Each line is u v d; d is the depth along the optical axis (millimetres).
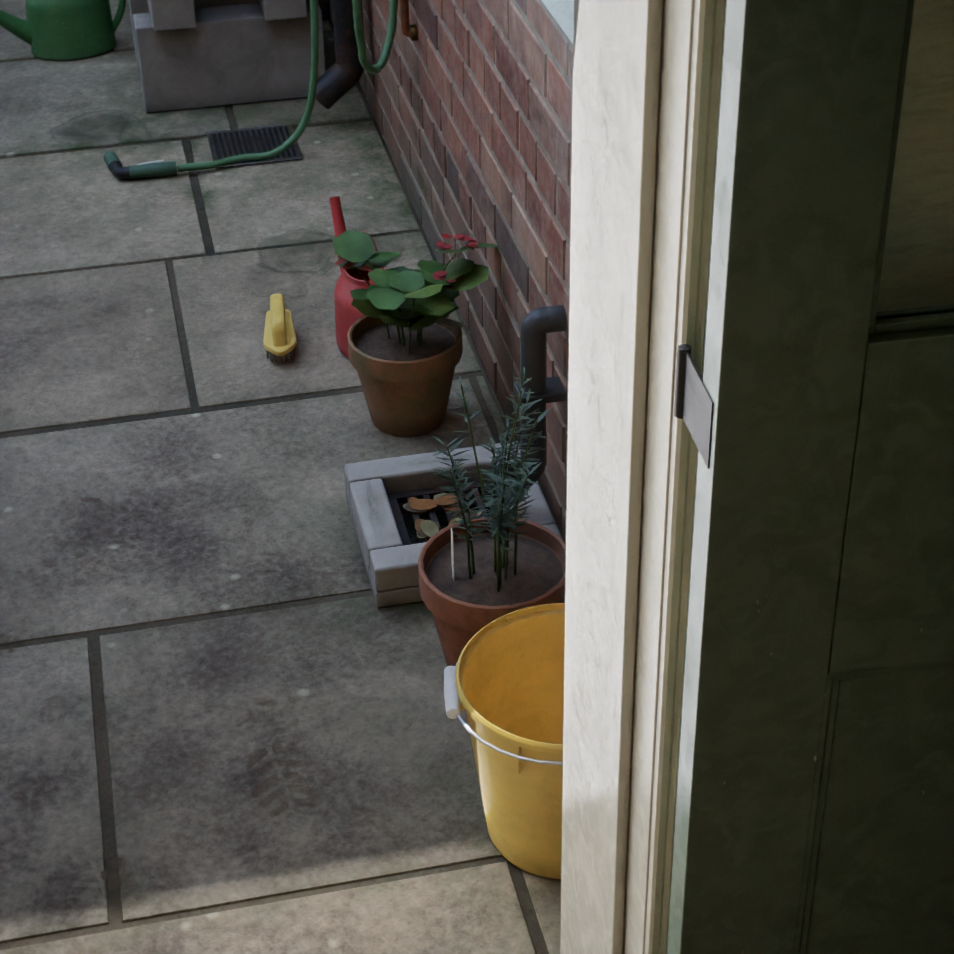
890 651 1439
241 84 4429
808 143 1177
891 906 1625
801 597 1392
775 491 1331
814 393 1288
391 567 2800
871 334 1282
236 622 2817
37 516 3057
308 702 2663
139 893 2364
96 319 3601
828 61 1147
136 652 2762
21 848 2434
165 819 2472
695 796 1494
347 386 3381
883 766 1524
